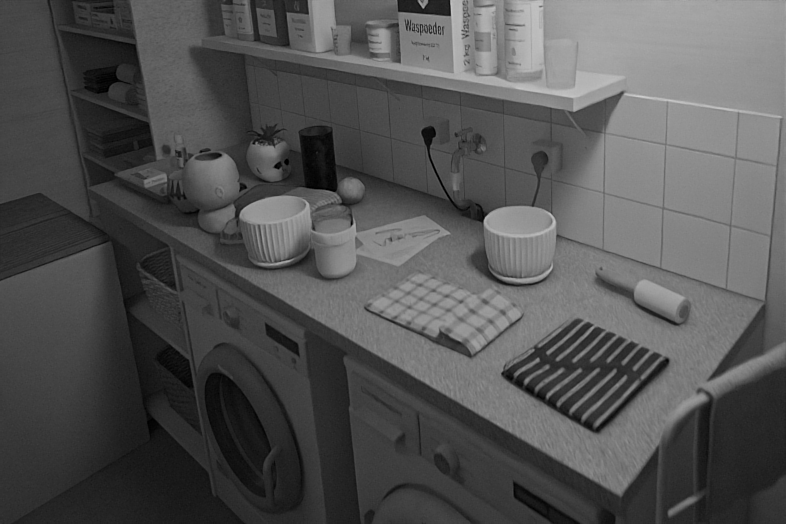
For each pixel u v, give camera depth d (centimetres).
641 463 96.6
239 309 161.6
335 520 159.6
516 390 112.7
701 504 99.2
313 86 224.7
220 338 174.3
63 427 205.8
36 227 217.2
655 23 139.0
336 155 224.8
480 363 120.0
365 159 214.6
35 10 267.7
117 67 281.7
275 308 146.2
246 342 164.2
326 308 139.4
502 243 142.3
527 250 141.3
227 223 168.4
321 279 151.2
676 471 108.1
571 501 100.1
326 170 196.5
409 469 128.1
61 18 271.4
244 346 165.5
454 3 151.9
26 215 227.0
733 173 134.3
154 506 202.3
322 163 195.3
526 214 155.7
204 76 240.8
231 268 157.7
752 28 126.3
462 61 156.8
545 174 166.6
